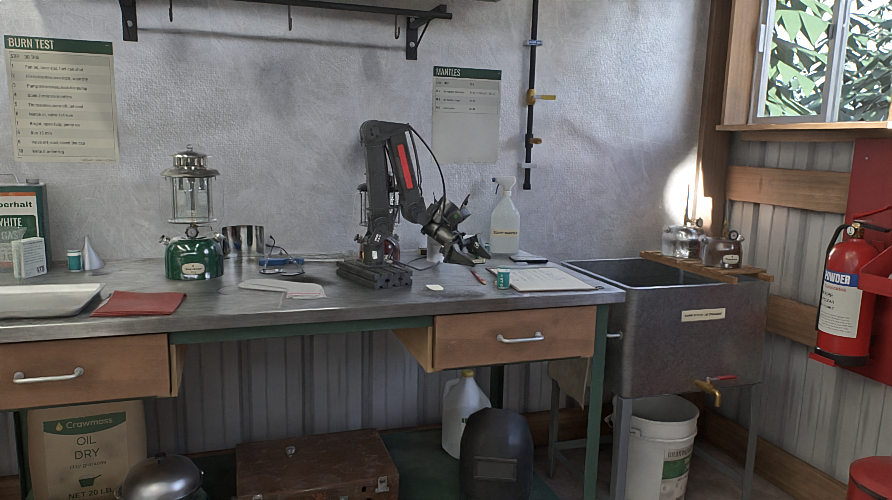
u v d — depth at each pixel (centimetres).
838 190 219.2
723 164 266.3
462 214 174.3
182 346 163.0
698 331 206.7
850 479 187.5
